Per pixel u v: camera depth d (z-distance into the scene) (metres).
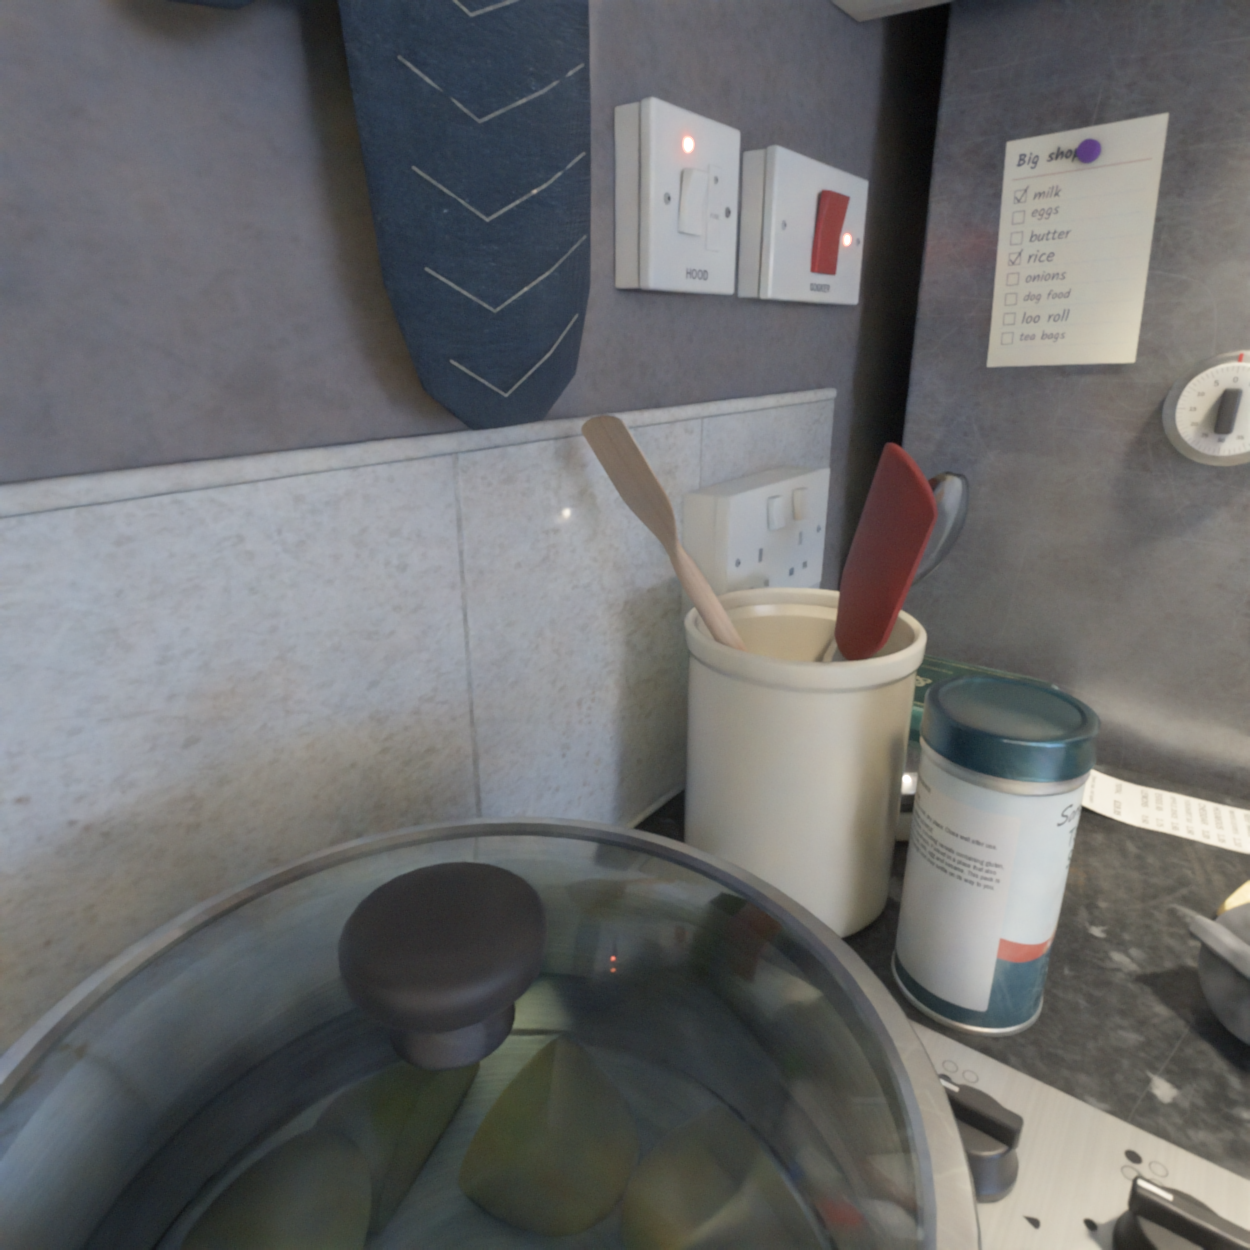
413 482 0.341
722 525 0.496
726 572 0.504
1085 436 0.588
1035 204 0.569
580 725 0.470
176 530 0.268
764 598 0.489
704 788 0.434
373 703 0.347
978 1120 0.300
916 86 0.694
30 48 0.220
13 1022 0.257
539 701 0.436
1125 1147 0.316
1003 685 0.381
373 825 0.360
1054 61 0.543
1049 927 0.364
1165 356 0.548
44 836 0.253
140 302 0.253
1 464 0.232
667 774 0.563
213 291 0.270
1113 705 0.623
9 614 0.235
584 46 0.316
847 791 0.402
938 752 0.353
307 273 0.294
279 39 0.271
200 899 0.300
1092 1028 0.380
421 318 0.281
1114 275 0.553
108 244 0.243
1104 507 0.592
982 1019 0.373
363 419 0.325
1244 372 0.506
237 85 0.263
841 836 0.410
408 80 0.256
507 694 0.414
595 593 0.457
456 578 0.371
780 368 0.597
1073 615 0.623
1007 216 0.581
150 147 0.247
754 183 0.503
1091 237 0.555
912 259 0.764
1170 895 0.470
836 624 0.407
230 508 0.281
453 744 0.390
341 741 0.337
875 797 0.411
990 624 0.662
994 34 0.558
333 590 0.320
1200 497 0.556
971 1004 0.372
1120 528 0.589
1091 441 0.586
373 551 0.331
